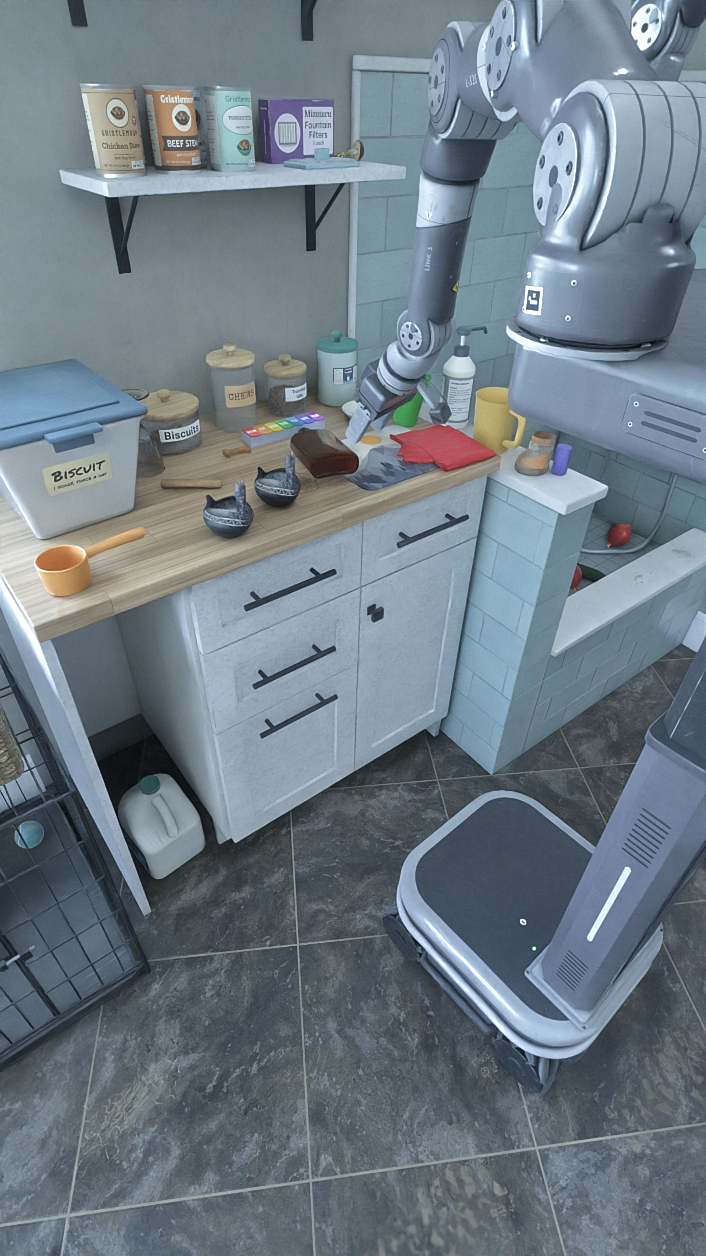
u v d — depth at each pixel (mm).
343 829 1676
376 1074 1260
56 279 1157
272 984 1383
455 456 1291
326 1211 1105
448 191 734
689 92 424
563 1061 1202
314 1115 1208
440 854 1351
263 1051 1287
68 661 1581
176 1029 1314
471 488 1360
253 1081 1248
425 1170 1149
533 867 1331
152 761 1834
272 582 1162
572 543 1381
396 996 1369
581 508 1324
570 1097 1237
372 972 1406
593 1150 1175
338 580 1256
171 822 1482
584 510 1336
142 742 1886
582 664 1792
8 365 1182
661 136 417
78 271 1171
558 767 1842
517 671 1561
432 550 1391
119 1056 1276
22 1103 1215
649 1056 1292
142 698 1726
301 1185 1131
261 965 1413
